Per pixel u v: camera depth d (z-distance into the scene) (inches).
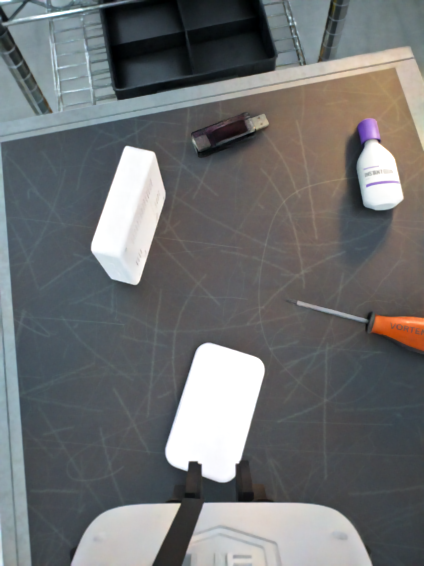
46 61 65.26
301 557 6.64
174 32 36.54
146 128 20.16
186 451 16.16
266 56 37.33
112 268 16.87
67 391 17.38
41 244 18.93
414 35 64.37
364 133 19.04
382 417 16.77
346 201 18.98
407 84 20.32
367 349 17.41
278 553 6.76
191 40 37.50
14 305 18.30
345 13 27.89
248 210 19.02
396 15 65.33
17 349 17.85
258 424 16.85
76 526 16.17
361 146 19.33
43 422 17.11
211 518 7.58
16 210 19.36
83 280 18.48
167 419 17.00
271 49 35.49
